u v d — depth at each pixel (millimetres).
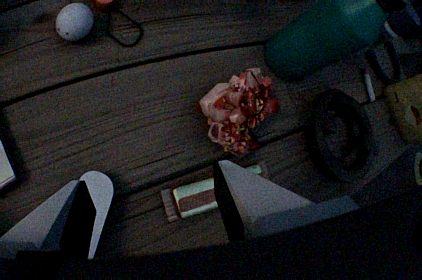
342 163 356
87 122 251
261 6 366
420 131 419
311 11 258
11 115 217
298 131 357
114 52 272
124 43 278
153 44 291
